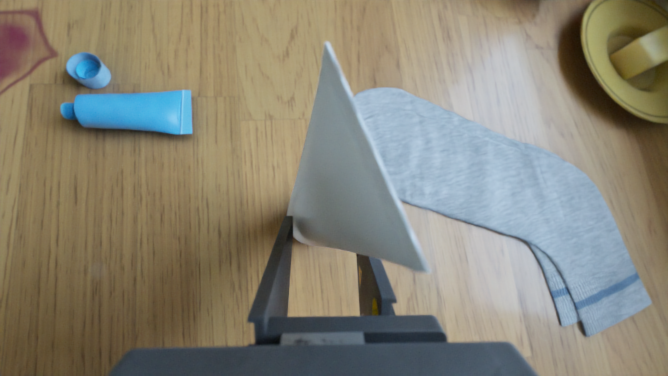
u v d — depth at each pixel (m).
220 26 0.242
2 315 0.177
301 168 0.115
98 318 0.185
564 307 0.241
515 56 0.291
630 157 0.291
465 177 0.248
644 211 0.280
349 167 0.080
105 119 0.195
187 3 0.241
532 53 0.296
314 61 0.250
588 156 0.281
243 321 0.199
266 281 0.097
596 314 0.243
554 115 0.284
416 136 0.248
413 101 0.257
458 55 0.279
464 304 0.229
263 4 0.253
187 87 0.226
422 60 0.270
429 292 0.226
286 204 0.221
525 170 0.260
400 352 0.072
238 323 0.198
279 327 0.084
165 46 0.230
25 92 0.205
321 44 0.255
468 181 0.247
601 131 0.291
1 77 0.204
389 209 0.072
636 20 0.312
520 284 0.241
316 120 0.089
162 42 0.230
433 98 0.264
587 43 0.289
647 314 0.256
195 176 0.213
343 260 0.220
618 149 0.290
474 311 0.229
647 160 0.294
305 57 0.250
